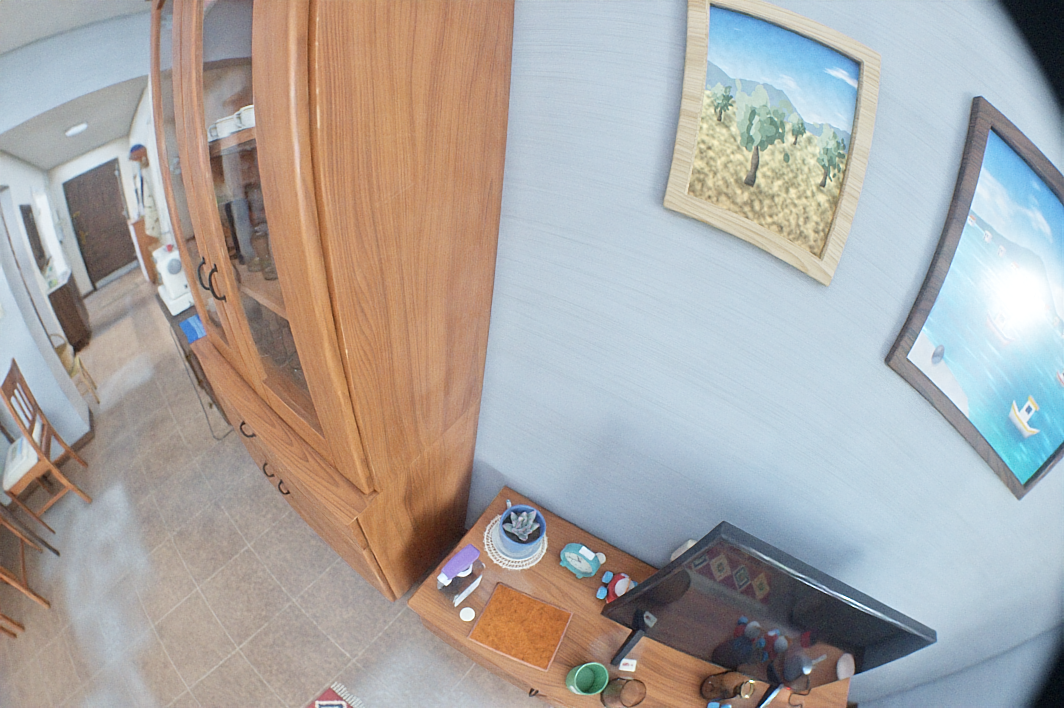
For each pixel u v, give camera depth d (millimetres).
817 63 99
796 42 101
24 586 461
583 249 476
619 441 618
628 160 359
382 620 1037
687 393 479
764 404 389
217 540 1181
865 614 152
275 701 720
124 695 479
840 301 241
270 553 1186
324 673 848
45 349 1067
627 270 450
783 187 234
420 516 820
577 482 751
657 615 475
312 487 593
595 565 655
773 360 353
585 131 369
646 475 613
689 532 601
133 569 949
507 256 567
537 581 717
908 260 130
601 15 239
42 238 1656
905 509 193
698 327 418
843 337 255
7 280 641
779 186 237
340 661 894
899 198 108
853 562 301
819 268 240
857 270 204
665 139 310
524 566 747
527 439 783
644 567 722
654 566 725
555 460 760
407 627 1024
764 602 297
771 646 310
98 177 2685
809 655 245
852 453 285
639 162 351
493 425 833
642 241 412
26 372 898
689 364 455
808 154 184
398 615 1058
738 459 458
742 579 314
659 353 481
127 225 3598
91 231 3028
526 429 767
